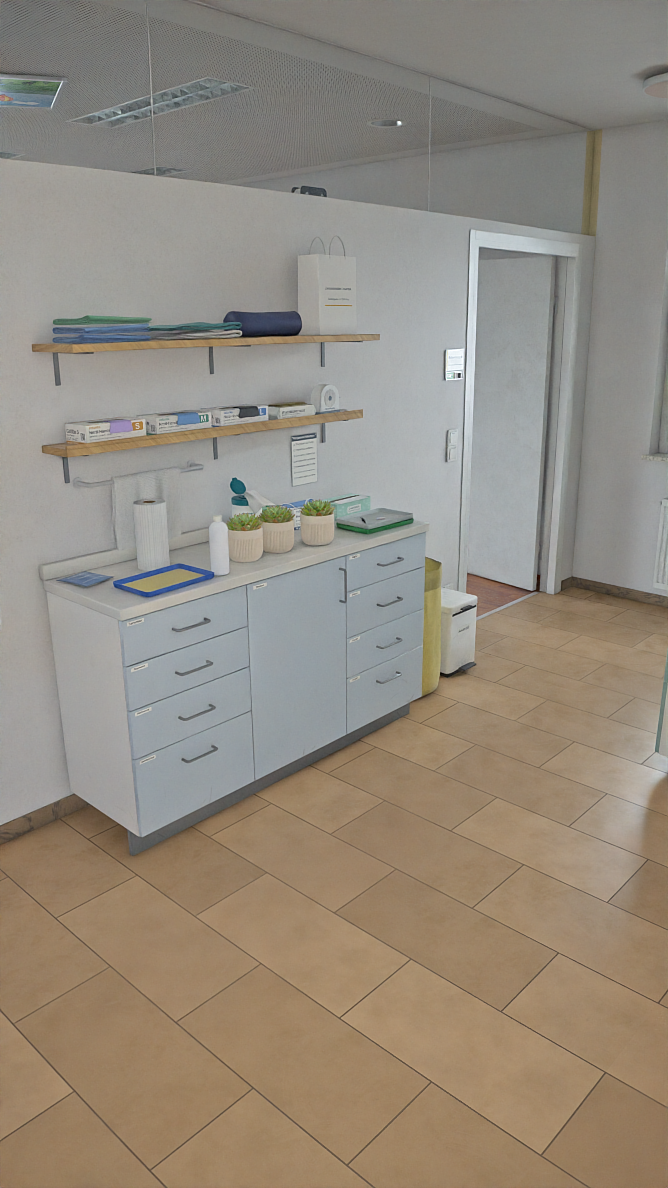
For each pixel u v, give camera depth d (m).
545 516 5.495
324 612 3.245
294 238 3.363
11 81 3.736
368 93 4.132
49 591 2.829
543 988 2.290
